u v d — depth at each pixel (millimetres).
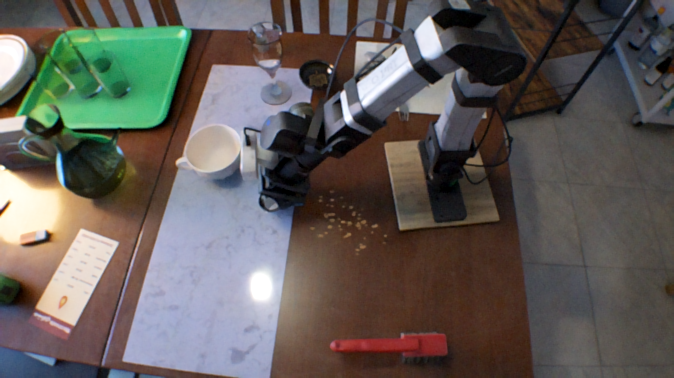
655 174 1729
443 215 780
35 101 944
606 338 1378
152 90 962
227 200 816
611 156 1776
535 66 1477
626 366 1326
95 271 740
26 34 1083
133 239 774
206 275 739
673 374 1302
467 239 778
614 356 1345
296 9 1145
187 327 692
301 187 714
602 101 1943
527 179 1713
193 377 652
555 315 1425
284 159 680
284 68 997
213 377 653
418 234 783
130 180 840
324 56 1021
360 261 756
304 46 1039
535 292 1470
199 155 837
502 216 802
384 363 667
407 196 811
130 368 656
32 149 816
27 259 749
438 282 736
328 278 740
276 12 1133
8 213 799
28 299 710
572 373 1323
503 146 887
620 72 2050
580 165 1750
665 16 2116
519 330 691
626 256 1535
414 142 876
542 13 1606
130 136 897
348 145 601
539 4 1637
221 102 943
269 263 752
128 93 958
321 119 609
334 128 580
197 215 799
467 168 844
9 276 698
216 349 674
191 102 946
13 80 928
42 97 955
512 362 664
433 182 799
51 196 820
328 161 865
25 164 855
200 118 920
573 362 1341
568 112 1903
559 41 1382
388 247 770
